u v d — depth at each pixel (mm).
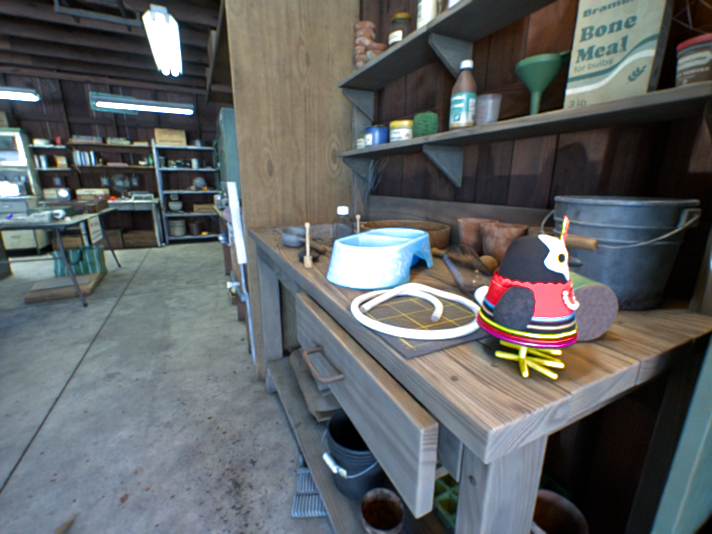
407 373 381
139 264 4224
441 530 835
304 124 1572
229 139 3535
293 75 1500
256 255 1508
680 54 484
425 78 1335
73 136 4798
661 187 699
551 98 842
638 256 508
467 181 1190
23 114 4707
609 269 529
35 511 1068
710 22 609
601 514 886
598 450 875
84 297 3023
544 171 925
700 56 462
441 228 1145
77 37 3721
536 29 902
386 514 839
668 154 683
